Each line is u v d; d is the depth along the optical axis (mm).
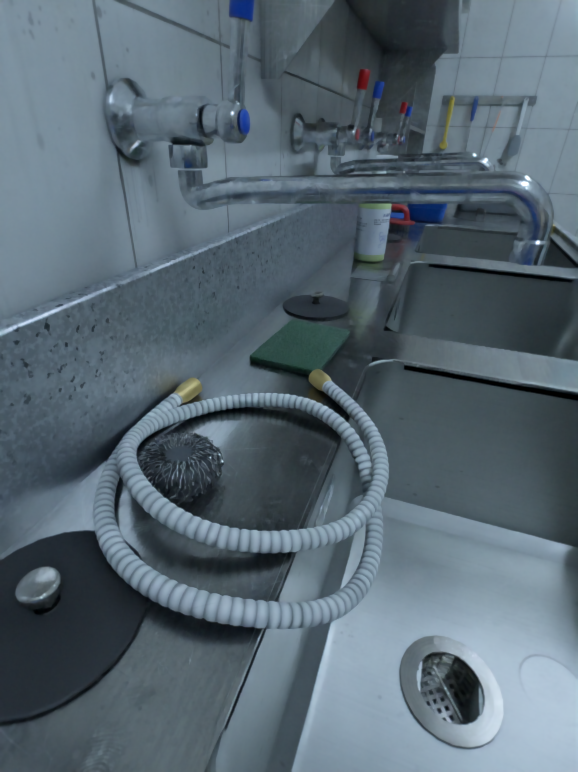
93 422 356
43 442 310
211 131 327
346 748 426
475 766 416
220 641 247
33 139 279
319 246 933
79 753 200
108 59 323
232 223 569
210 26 437
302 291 823
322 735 434
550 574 606
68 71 293
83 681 223
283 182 329
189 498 344
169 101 326
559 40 1965
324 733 436
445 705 500
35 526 315
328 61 812
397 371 578
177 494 322
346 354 584
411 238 1314
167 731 208
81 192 324
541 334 1049
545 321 1031
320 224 905
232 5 284
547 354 1066
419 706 457
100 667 229
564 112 2083
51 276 313
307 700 456
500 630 534
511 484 605
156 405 442
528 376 543
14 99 262
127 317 371
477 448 596
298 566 335
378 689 473
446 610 556
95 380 349
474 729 440
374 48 1154
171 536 311
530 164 2230
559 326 1025
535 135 2164
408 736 436
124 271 387
